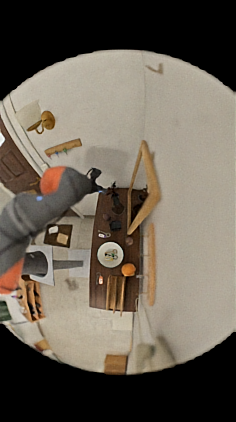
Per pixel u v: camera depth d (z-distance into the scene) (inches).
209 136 2.26
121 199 31.21
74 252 55.87
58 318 33.13
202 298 2.37
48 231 63.21
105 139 19.65
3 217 4.96
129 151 22.87
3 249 4.09
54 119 12.23
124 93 9.29
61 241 59.45
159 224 11.33
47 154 20.58
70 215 64.58
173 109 4.00
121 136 18.96
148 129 12.92
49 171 9.83
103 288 20.65
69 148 20.37
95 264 23.54
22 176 26.83
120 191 32.54
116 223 25.59
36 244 59.17
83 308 39.79
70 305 40.15
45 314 32.60
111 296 19.24
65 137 17.66
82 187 11.68
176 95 2.69
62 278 48.76
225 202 2.29
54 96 6.77
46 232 62.95
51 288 44.83
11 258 4.83
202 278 2.96
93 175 17.53
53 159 23.30
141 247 29.47
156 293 9.31
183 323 2.52
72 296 43.44
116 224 25.47
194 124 2.84
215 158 2.40
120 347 21.84
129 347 21.58
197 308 2.30
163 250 9.33
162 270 8.84
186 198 5.28
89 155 23.83
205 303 2.01
